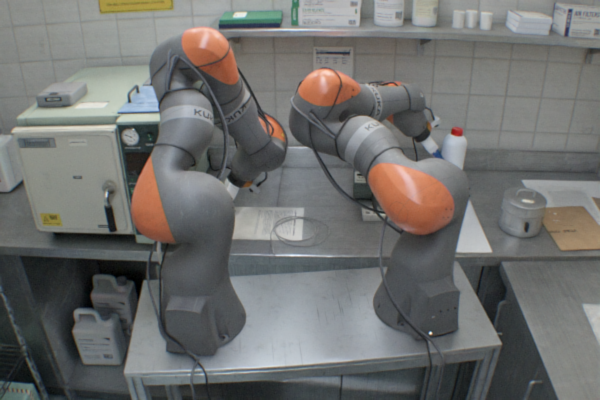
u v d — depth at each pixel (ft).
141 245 5.863
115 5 6.506
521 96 6.896
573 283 5.165
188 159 4.349
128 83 6.135
